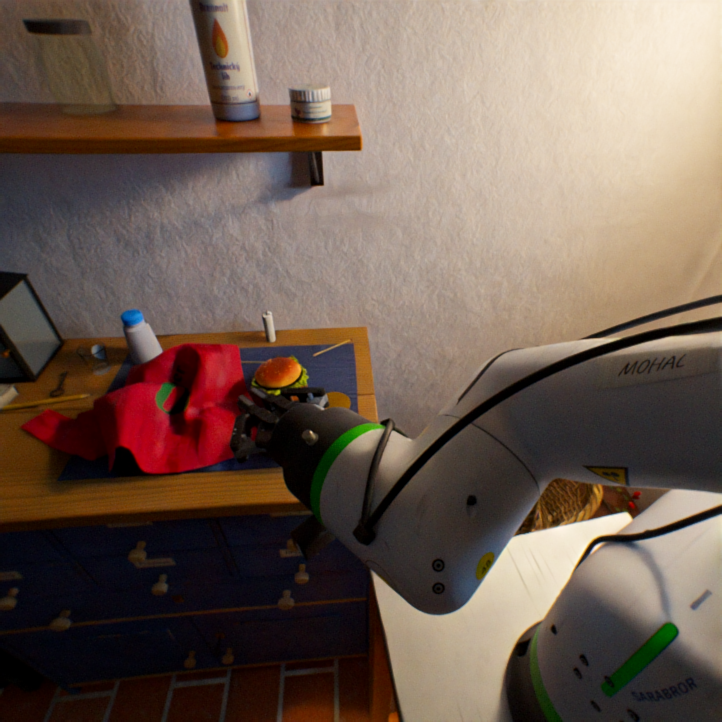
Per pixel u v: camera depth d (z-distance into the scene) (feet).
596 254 3.197
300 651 3.758
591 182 2.854
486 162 2.721
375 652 2.186
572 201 2.926
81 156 2.522
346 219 2.883
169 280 3.057
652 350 0.831
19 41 2.190
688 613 0.958
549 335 3.650
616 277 3.338
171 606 3.038
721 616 0.959
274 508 2.267
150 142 1.850
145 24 2.177
